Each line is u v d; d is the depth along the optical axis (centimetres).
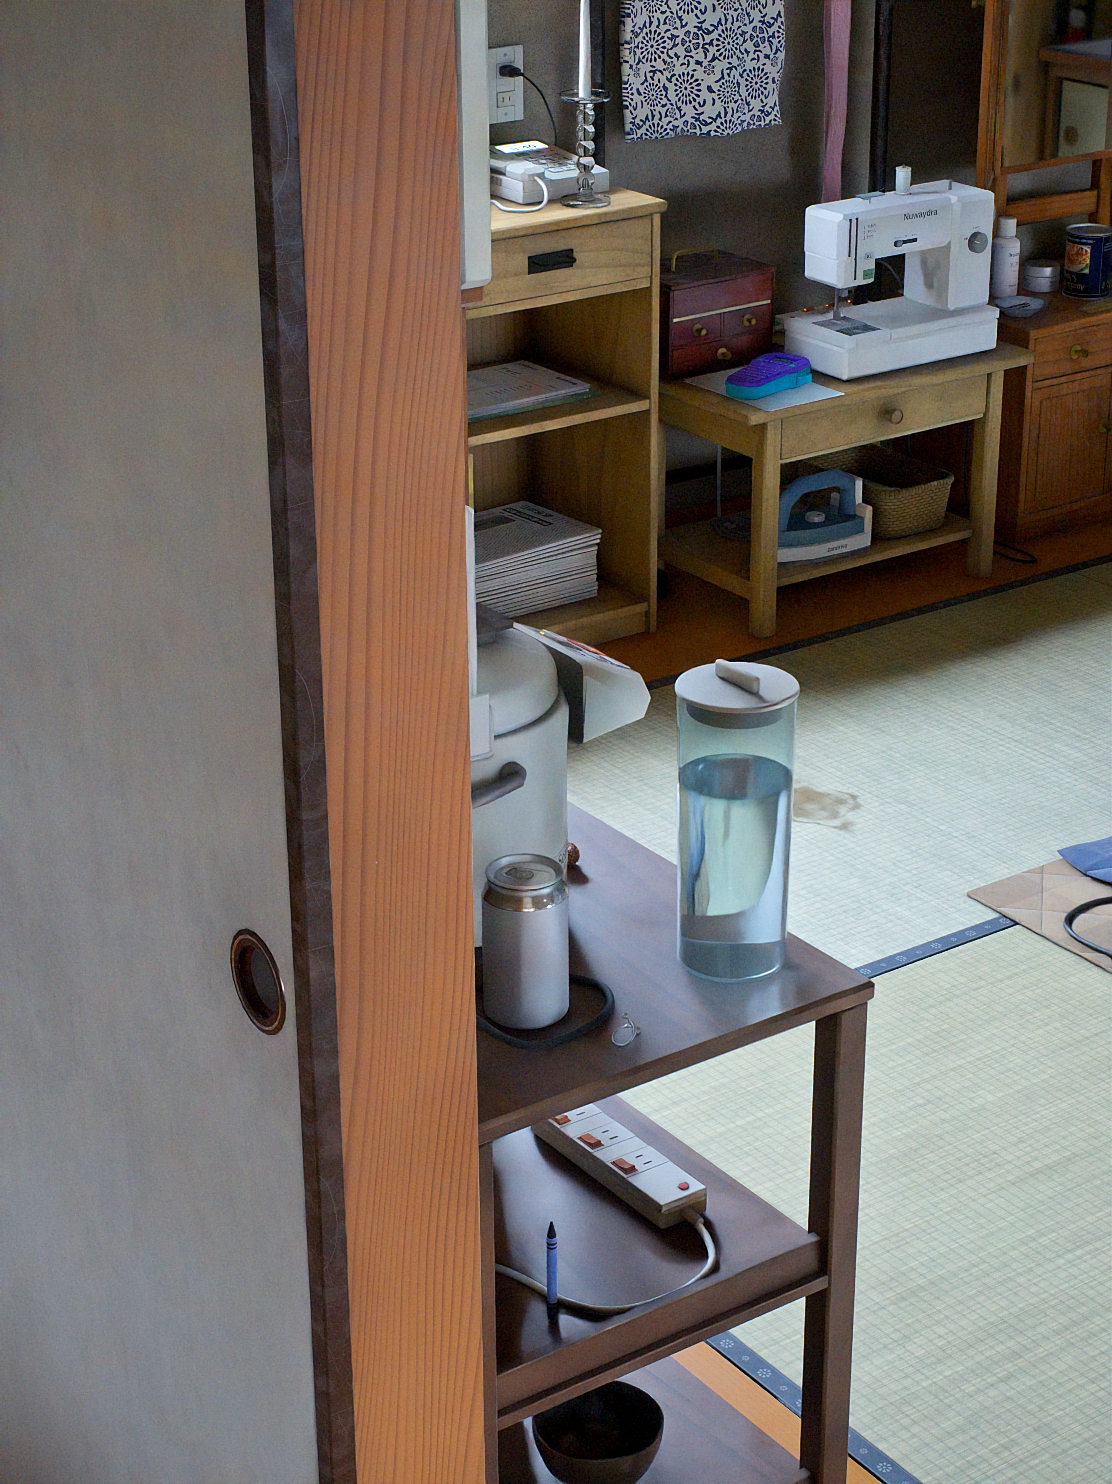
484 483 472.0
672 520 502.3
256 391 153.2
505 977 210.8
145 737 176.8
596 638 455.3
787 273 500.2
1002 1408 270.0
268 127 145.1
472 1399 188.9
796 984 219.6
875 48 485.7
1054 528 504.4
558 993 212.3
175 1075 186.0
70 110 164.1
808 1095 324.2
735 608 470.5
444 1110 178.6
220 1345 190.9
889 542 474.0
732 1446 247.1
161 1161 191.8
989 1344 279.5
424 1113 177.7
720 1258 231.8
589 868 238.9
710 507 506.6
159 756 175.7
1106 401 499.5
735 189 487.0
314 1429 180.8
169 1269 195.4
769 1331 281.8
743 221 490.4
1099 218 524.5
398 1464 186.8
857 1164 226.7
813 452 451.5
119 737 180.3
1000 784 404.1
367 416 157.6
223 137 149.4
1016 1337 280.6
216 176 151.1
